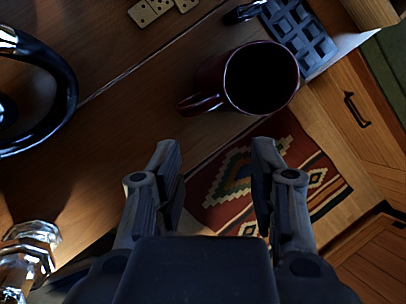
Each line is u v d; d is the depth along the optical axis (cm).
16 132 31.6
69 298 8.0
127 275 6.1
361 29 39.5
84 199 35.5
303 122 128.7
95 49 31.6
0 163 32.0
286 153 130.0
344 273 131.9
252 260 6.1
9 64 29.9
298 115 127.0
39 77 30.9
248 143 123.4
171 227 16.1
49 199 34.4
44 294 89.0
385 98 87.5
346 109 109.1
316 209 143.0
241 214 131.9
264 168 14.0
